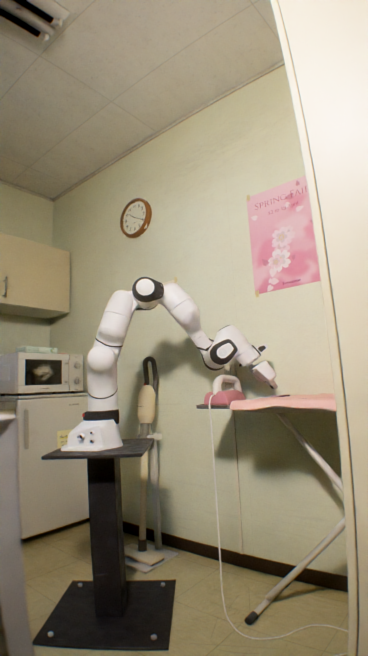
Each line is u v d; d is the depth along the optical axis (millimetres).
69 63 1639
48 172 2557
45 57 1585
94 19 1412
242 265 1727
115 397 1347
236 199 1792
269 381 1400
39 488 1941
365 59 587
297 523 1422
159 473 1907
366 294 558
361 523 520
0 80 1686
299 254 1551
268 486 1521
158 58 1657
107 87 1821
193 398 1822
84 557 1688
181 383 1881
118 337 1389
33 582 1427
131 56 1633
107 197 2470
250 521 1552
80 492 2138
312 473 1413
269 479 1522
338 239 594
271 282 1619
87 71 1701
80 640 1029
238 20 1462
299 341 1511
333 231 601
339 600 1204
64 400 2164
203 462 1742
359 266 569
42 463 1984
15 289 2266
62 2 1307
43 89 1787
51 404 2092
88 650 992
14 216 2642
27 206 2741
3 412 1865
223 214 1832
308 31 664
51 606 1246
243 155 1794
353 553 521
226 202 1828
